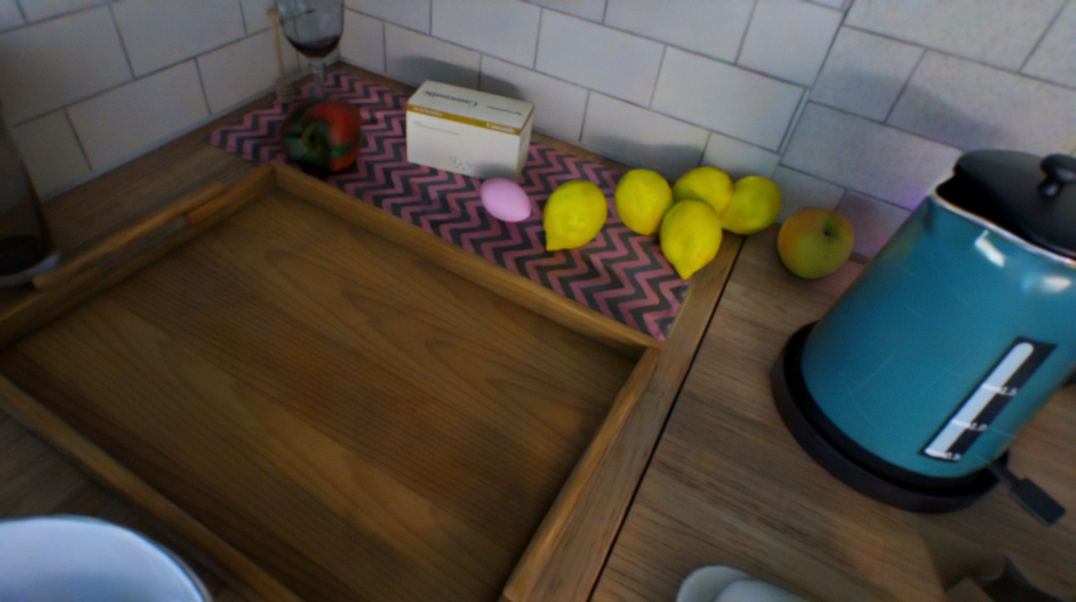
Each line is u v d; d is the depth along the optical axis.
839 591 0.402
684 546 0.412
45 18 0.526
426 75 0.820
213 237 0.563
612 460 0.453
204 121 0.711
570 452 0.444
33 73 0.535
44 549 0.291
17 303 0.450
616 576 0.392
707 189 0.619
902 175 0.616
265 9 0.727
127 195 0.605
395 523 0.391
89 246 0.549
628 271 0.608
